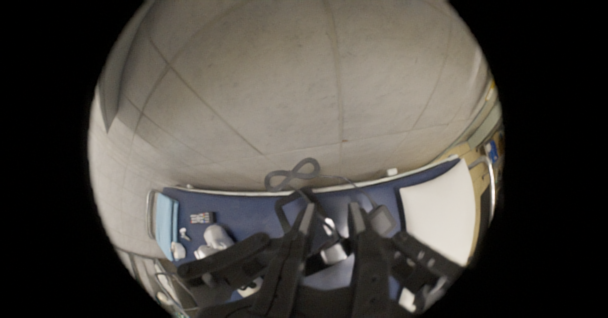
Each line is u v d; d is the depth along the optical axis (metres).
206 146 0.294
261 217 0.361
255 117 0.213
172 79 0.114
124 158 0.327
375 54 0.111
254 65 0.130
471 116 0.135
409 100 0.166
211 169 0.464
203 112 0.188
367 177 0.650
